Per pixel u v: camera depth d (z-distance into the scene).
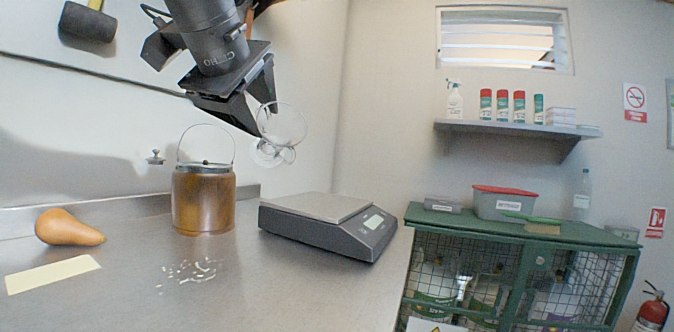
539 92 1.039
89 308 0.156
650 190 0.746
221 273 0.293
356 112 1.508
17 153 0.219
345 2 1.450
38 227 0.208
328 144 1.450
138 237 0.347
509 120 1.121
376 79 1.447
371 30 1.452
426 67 1.311
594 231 0.732
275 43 0.851
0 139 0.191
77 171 0.321
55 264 0.196
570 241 0.646
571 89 0.955
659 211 0.711
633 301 0.746
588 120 0.920
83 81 0.310
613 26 0.796
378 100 1.445
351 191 1.529
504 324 0.724
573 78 0.945
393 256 0.417
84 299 0.165
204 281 0.265
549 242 0.674
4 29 0.158
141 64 0.403
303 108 1.121
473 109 1.205
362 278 0.328
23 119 0.223
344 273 0.340
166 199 0.503
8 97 0.194
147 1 0.376
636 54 0.747
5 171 0.202
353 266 0.367
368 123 1.475
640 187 0.778
